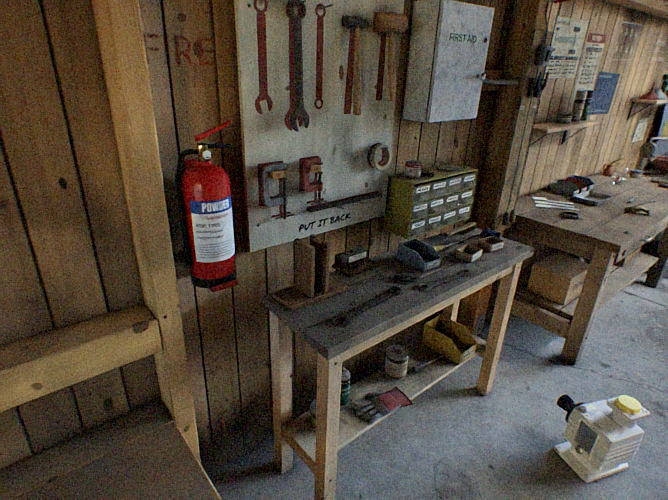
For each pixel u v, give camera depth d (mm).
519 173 2436
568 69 2728
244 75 1308
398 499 1774
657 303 3347
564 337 2629
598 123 2920
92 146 1143
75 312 1261
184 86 1245
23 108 1022
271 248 1657
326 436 1455
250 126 1379
